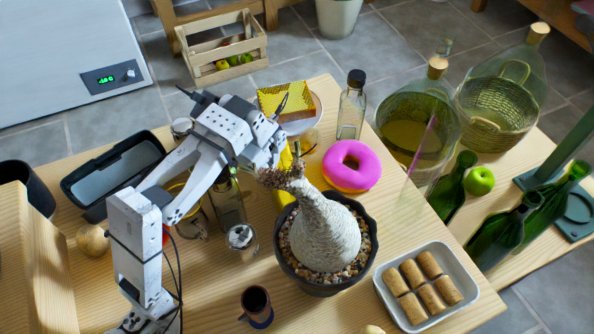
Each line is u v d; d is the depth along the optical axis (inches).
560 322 51.07
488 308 22.01
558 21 74.36
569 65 80.18
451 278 22.84
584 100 74.43
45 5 56.96
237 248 21.78
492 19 89.27
